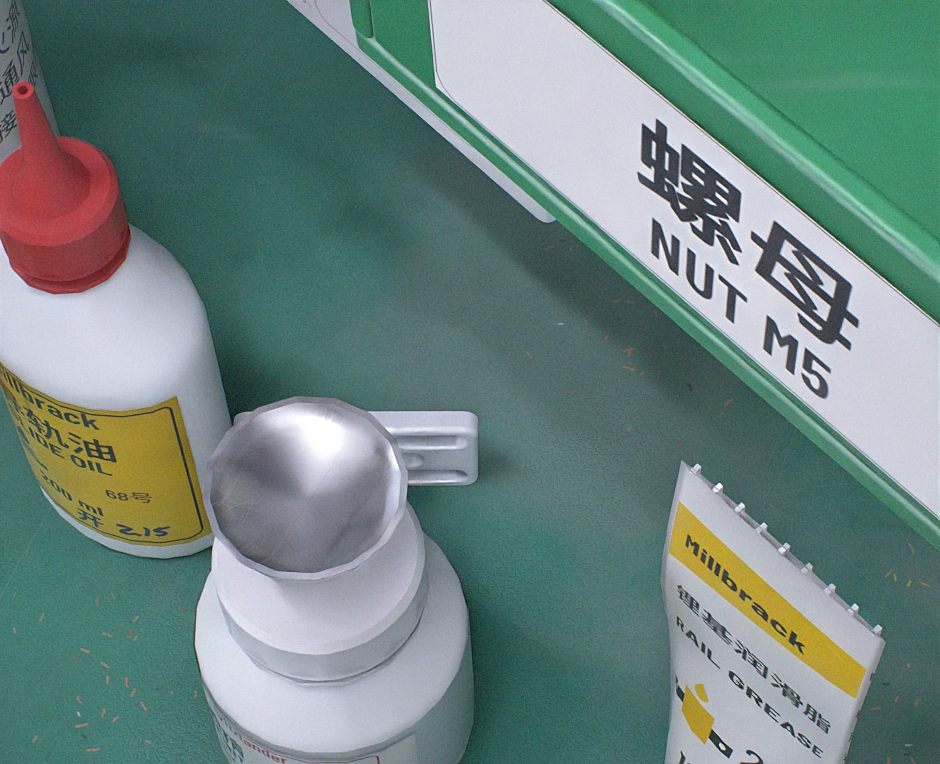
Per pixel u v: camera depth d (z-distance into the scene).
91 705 0.636
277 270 0.695
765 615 0.503
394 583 0.550
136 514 0.630
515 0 0.220
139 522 0.634
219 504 0.529
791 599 0.492
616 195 0.230
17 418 0.620
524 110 0.234
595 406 0.672
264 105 0.721
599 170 0.230
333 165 0.711
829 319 0.214
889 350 0.209
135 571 0.653
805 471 0.661
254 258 0.697
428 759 0.597
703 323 0.235
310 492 0.532
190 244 0.700
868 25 0.251
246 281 0.694
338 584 0.550
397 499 0.526
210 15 0.737
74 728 0.633
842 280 0.207
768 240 0.213
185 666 0.640
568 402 0.673
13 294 0.574
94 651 0.643
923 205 0.241
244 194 0.707
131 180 0.710
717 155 0.210
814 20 0.252
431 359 0.680
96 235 0.550
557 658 0.638
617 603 0.645
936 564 0.648
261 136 0.716
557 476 0.663
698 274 0.228
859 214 0.199
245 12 0.737
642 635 0.641
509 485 0.662
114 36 0.734
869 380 0.215
